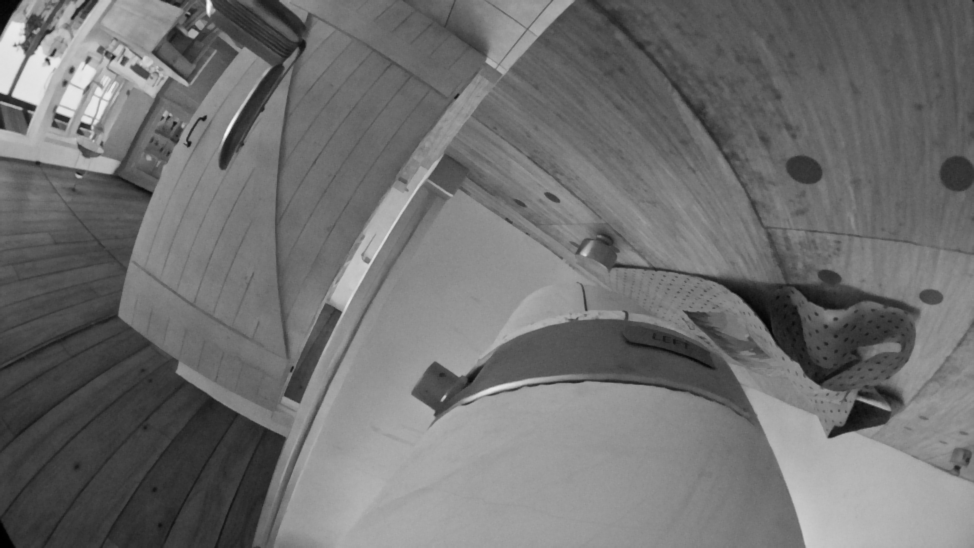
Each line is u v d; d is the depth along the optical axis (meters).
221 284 0.891
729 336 0.282
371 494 0.436
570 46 0.103
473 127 0.224
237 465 0.772
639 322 0.055
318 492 0.406
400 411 0.437
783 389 0.369
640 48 0.086
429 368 0.062
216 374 0.916
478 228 0.445
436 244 0.426
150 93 1.499
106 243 0.950
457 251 0.439
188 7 0.810
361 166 1.047
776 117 0.071
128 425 0.474
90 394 0.384
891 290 0.073
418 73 1.032
